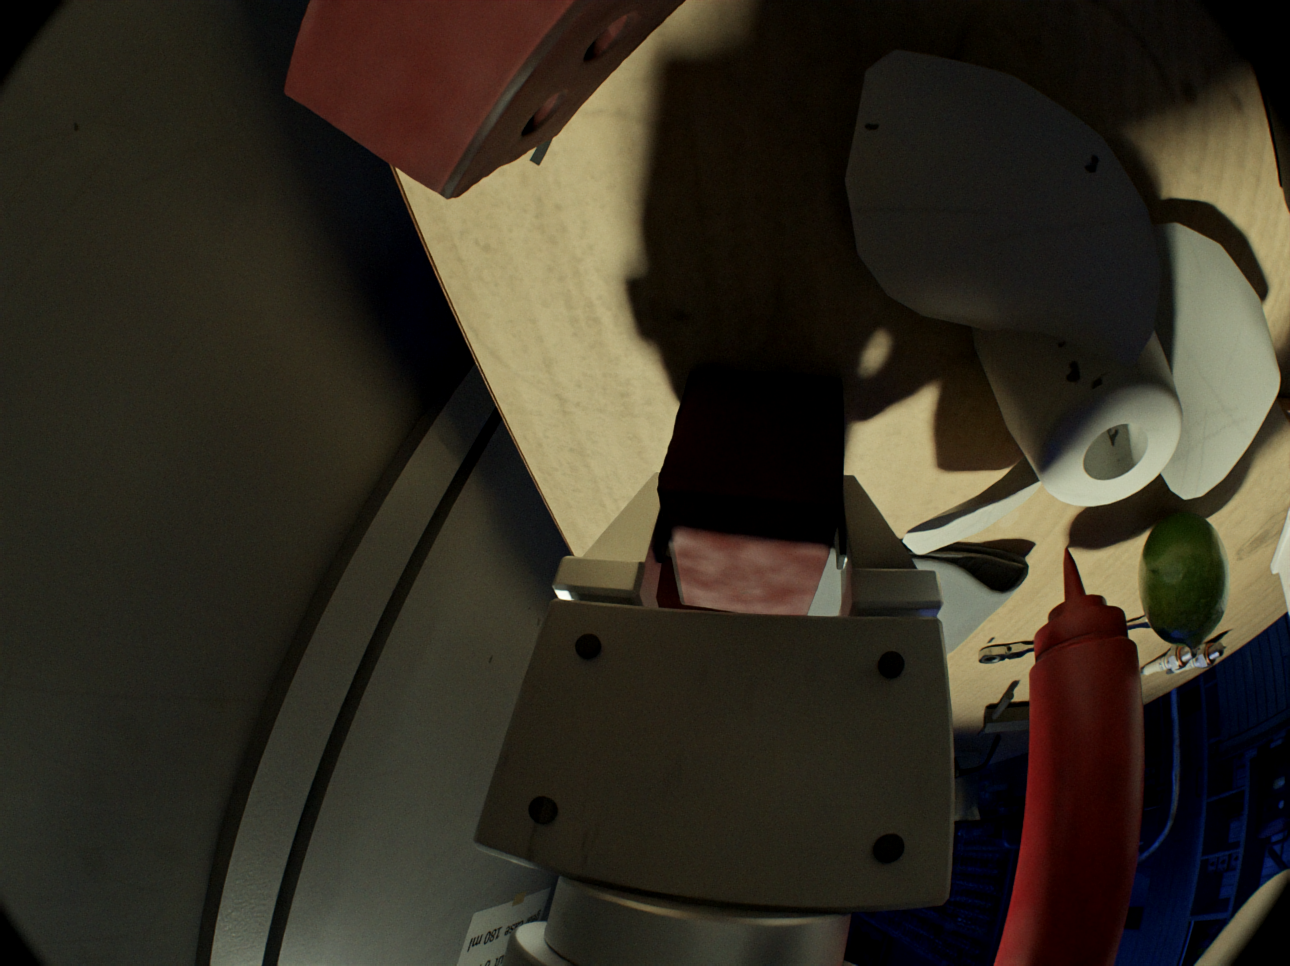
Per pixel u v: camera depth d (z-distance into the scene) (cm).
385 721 18.2
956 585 19.0
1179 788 39.8
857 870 6.3
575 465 21.9
